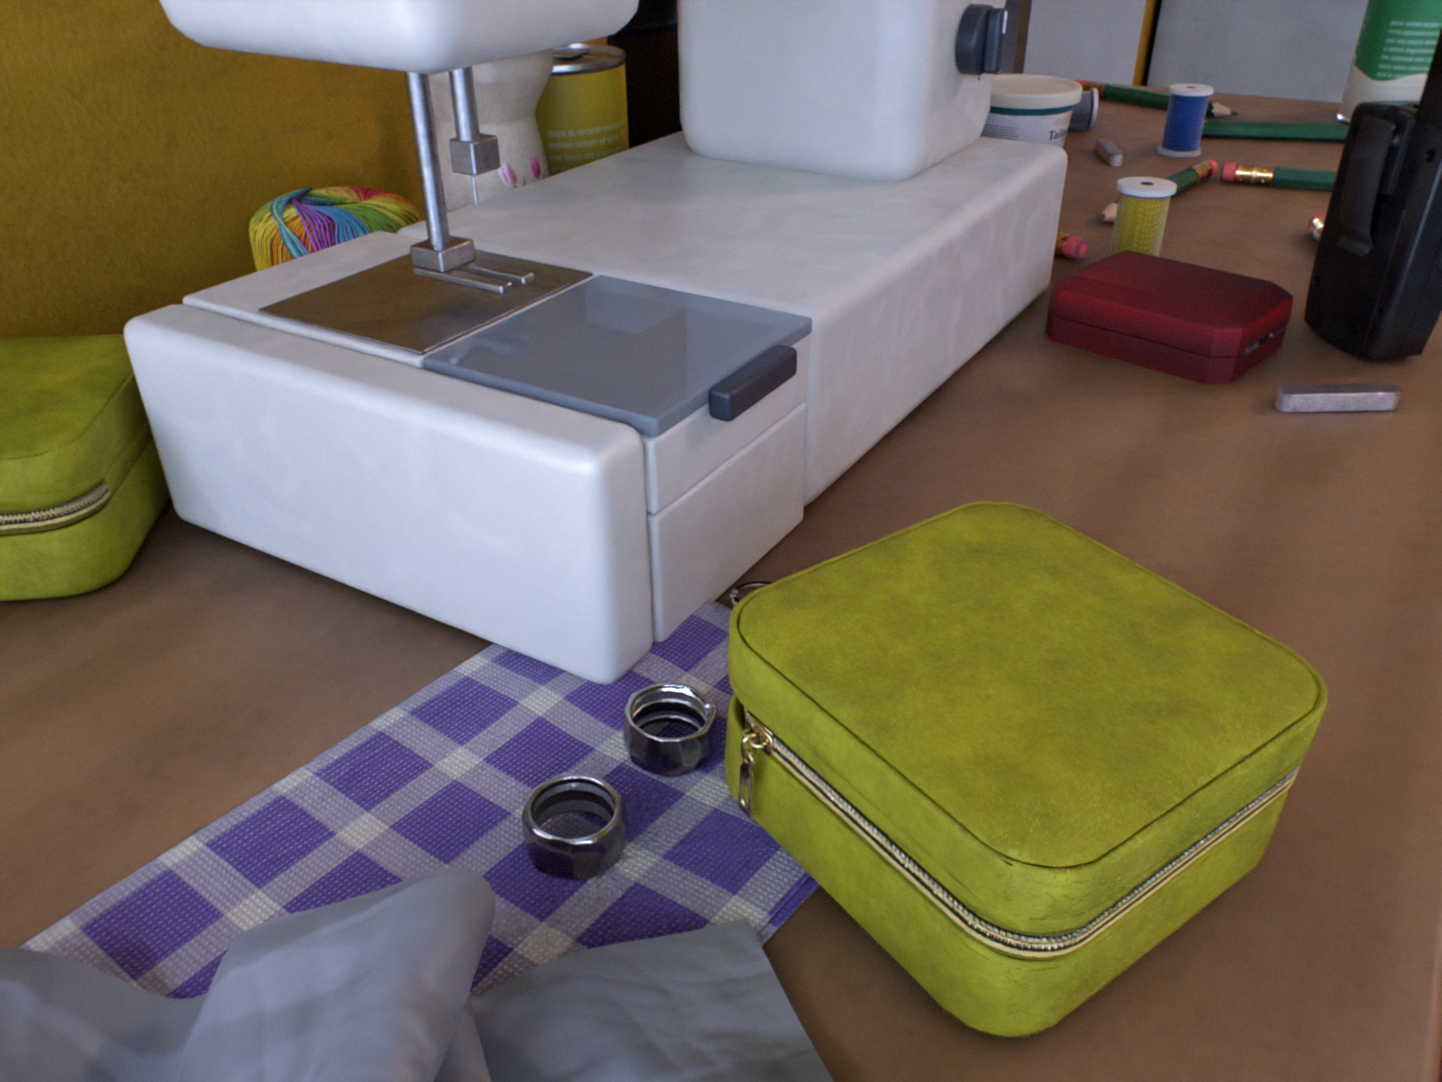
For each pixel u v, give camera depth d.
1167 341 0.510
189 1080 0.204
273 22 0.290
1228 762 0.227
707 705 0.301
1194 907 0.251
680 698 0.308
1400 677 0.332
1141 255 0.563
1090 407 0.487
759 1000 0.235
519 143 0.539
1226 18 2.015
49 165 0.515
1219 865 0.248
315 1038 0.188
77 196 0.529
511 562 0.320
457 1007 0.189
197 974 0.247
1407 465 0.441
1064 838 0.208
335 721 0.319
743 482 0.359
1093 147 0.879
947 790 0.218
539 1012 0.229
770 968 0.243
